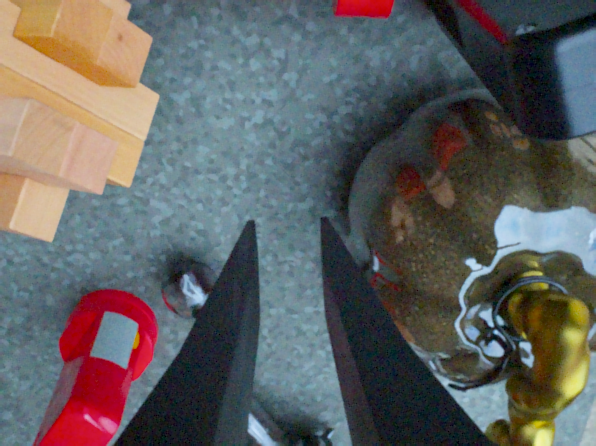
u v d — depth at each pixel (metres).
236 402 0.136
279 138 0.284
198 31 0.265
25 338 0.327
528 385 0.209
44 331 0.325
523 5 0.167
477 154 0.218
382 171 0.240
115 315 0.300
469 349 0.228
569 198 0.211
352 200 0.253
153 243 0.305
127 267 0.310
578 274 0.218
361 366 0.127
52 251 0.306
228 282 0.144
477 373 0.235
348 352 0.134
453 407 0.120
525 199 0.211
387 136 0.258
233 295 0.142
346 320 0.135
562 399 0.198
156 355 0.332
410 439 0.116
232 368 0.130
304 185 0.294
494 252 0.212
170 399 0.124
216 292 0.142
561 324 0.198
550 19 0.154
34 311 0.320
